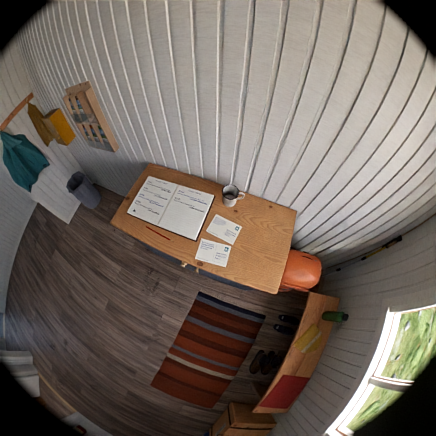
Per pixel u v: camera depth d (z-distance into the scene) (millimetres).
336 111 376
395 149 329
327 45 217
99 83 562
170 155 926
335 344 750
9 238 1295
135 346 1180
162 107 640
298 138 537
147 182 964
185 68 445
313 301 1035
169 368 1084
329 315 878
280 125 526
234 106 533
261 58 343
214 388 974
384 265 684
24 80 427
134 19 262
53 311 1180
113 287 1470
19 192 1473
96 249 1656
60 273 1457
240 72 409
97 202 1881
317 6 123
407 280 418
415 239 453
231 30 286
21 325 820
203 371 1086
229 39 315
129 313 1354
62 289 1361
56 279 1407
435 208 294
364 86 251
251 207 909
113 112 740
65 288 1376
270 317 1366
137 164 1157
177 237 831
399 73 129
